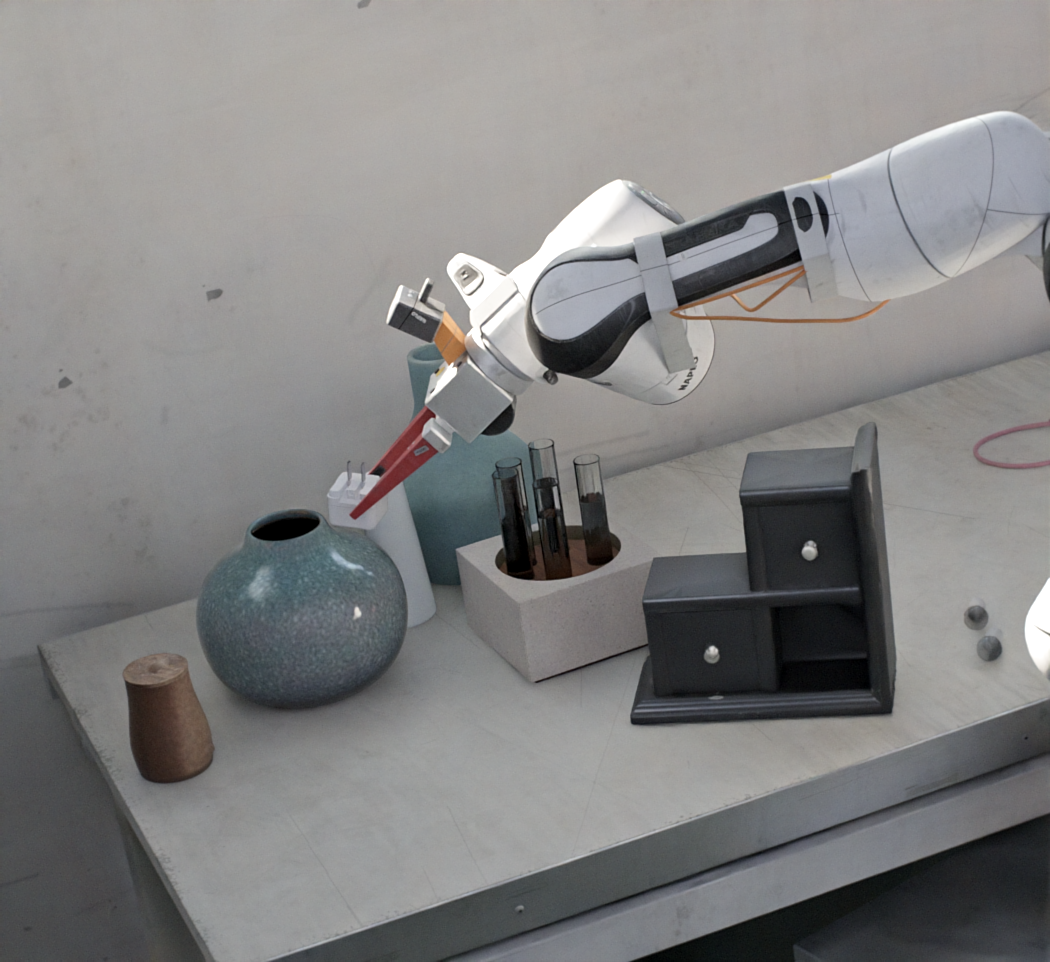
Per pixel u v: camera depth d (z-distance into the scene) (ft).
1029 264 10.160
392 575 8.233
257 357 9.110
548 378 7.339
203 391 9.076
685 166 9.488
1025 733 7.687
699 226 6.767
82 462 8.993
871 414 9.772
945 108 9.810
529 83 9.167
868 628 7.638
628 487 9.470
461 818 7.520
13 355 8.786
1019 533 8.696
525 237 9.343
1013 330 10.227
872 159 6.771
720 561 7.931
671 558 7.997
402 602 8.244
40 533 9.015
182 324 8.973
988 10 9.749
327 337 9.183
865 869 7.688
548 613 8.134
